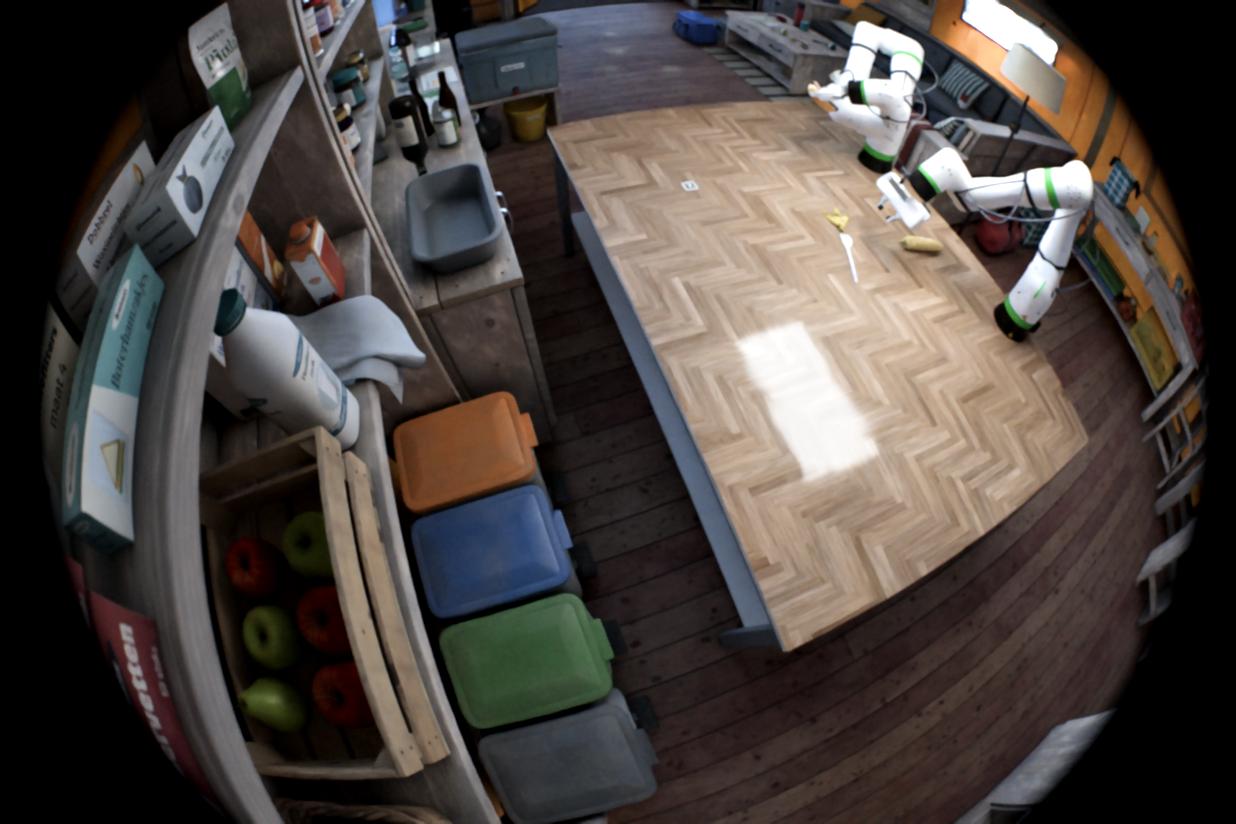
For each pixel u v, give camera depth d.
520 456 1.197
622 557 1.641
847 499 1.015
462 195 1.204
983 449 1.069
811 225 1.444
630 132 1.685
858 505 1.008
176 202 0.215
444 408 1.301
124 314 0.172
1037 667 1.301
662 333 1.223
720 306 1.268
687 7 4.570
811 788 1.203
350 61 0.984
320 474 0.396
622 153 1.610
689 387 1.149
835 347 1.213
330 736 0.358
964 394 1.150
